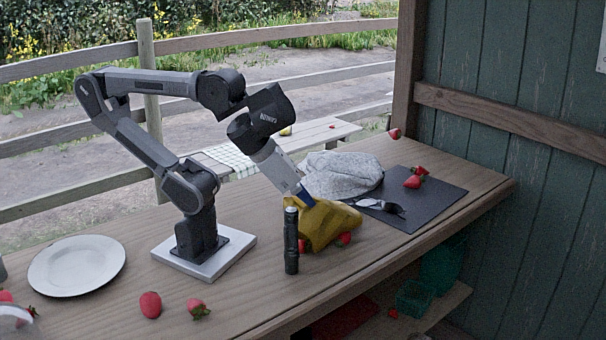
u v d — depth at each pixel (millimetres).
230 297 743
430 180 1162
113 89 747
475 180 1169
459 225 1004
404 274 1478
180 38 2336
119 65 5567
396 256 859
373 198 1070
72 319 662
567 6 982
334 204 864
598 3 910
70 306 691
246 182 1151
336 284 788
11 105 4512
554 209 1166
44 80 4785
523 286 1308
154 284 765
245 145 712
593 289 1101
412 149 1370
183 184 762
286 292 758
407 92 1418
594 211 1061
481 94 1275
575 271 1143
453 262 1309
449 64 1338
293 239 770
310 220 814
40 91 4634
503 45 1170
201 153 2473
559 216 1157
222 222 969
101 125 781
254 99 674
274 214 1004
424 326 1243
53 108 4796
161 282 772
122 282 764
